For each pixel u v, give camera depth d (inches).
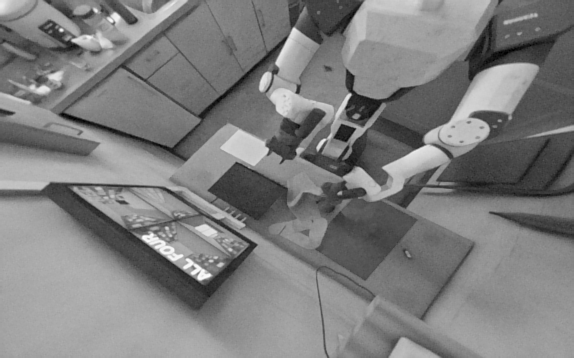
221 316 12.25
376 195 17.71
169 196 21.20
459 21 12.43
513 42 12.19
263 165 33.37
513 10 12.14
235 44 57.09
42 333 7.42
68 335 7.74
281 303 16.58
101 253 12.27
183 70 50.21
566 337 15.27
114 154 32.75
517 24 12.07
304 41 17.59
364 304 25.04
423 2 12.45
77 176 19.83
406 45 14.01
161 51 43.00
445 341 11.97
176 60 46.98
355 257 28.21
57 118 27.10
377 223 29.18
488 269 23.76
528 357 16.08
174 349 9.14
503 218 27.16
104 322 8.78
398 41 14.03
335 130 32.46
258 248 25.25
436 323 24.02
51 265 10.02
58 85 35.08
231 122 69.20
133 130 51.26
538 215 21.71
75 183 14.47
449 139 13.91
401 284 26.83
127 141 47.61
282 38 71.46
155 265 11.03
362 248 28.45
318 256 28.74
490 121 13.15
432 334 12.12
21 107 23.85
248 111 69.79
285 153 20.47
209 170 34.04
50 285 9.11
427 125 46.86
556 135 28.35
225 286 15.10
